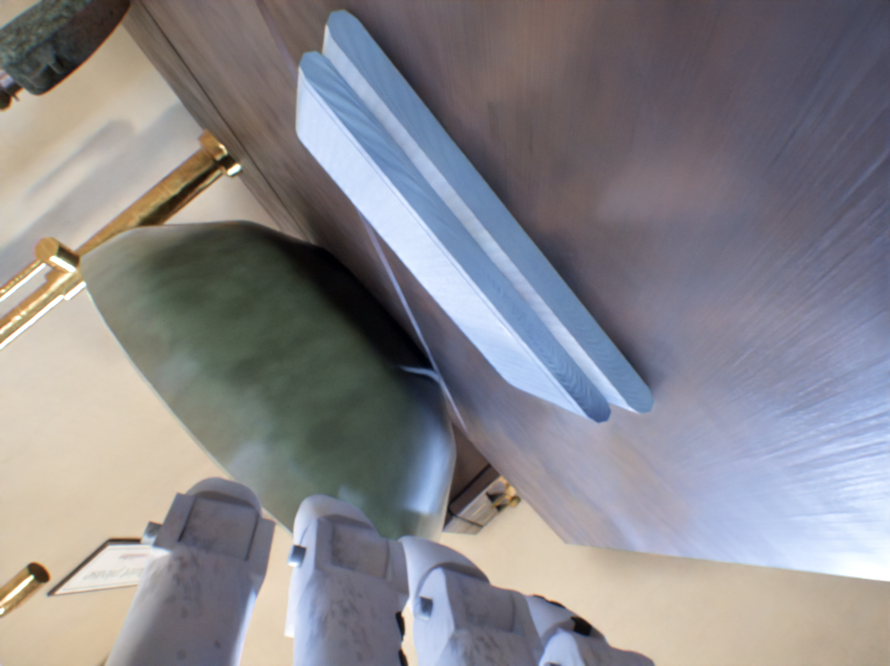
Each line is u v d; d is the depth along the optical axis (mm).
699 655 1589
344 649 74
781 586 1612
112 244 440
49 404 832
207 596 73
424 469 447
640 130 74
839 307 69
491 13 81
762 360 90
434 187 132
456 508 928
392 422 422
